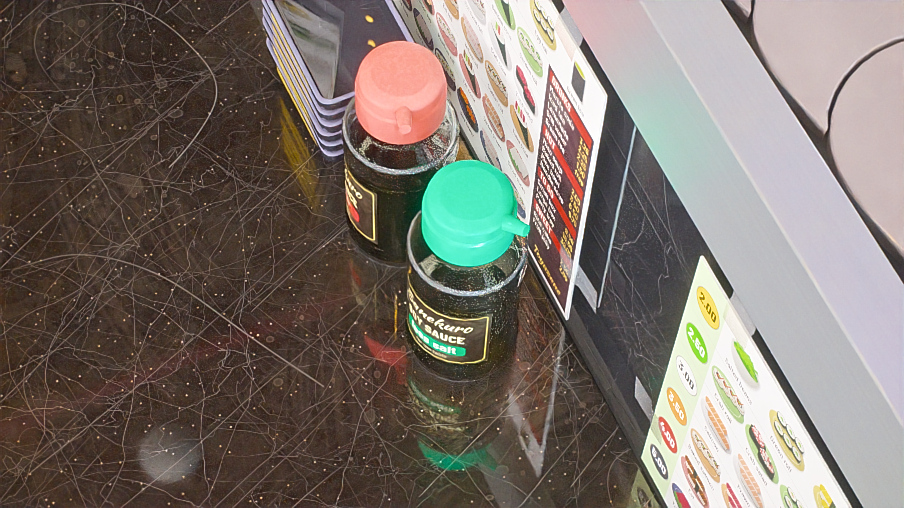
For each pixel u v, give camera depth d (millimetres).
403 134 931
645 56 738
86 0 1122
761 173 685
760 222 689
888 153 696
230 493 969
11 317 1016
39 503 963
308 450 982
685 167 741
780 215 677
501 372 1007
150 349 1009
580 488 975
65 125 1078
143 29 1113
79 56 1102
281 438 985
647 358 942
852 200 687
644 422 987
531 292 1032
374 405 996
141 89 1092
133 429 985
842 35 722
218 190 1059
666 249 857
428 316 950
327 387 1000
